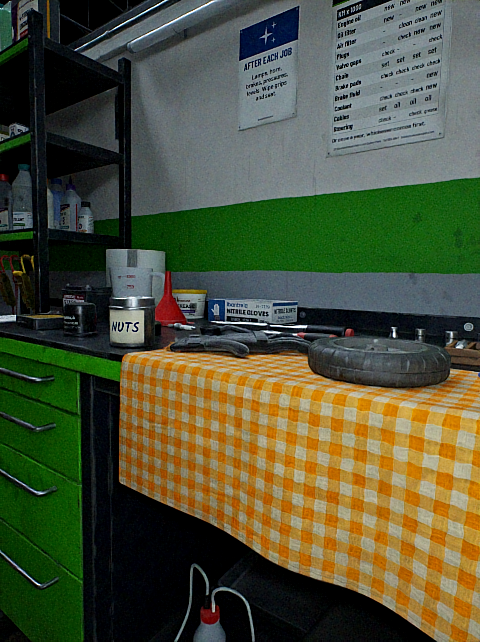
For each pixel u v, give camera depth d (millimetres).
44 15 1425
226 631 968
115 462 829
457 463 373
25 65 1507
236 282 1371
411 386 483
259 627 981
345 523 447
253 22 1268
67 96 1758
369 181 1090
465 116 950
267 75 1246
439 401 433
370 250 1100
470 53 936
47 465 890
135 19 1517
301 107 1191
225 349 664
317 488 458
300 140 1200
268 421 491
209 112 1392
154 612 947
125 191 1623
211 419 550
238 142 1329
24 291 1520
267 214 1282
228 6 1261
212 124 1387
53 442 868
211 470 558
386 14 1033
